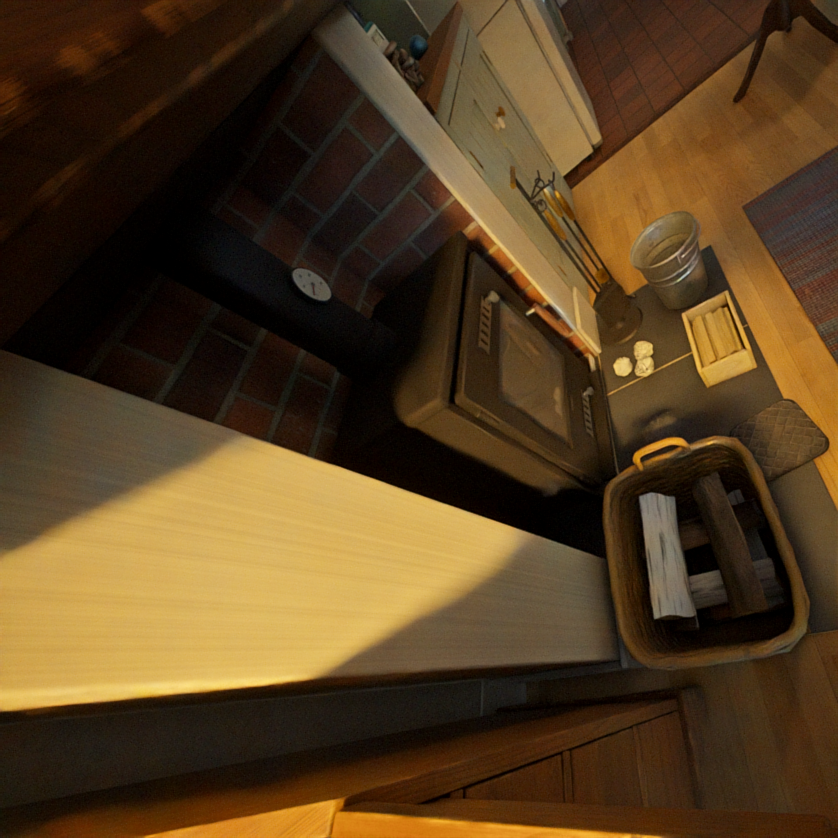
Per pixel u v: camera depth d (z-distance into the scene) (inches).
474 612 20.60
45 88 7.70
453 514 21.79
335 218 36.97
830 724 27.29
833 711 27.47
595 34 112.95
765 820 7.54
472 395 26.02
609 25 109.24
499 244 41.00
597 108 91.48
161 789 15.26
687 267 44.99
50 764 17.35
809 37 57.97
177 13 10.75
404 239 39.35
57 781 17.35
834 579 30.25
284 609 13.56
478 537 22.81
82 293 14.65
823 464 34.08
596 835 6.29
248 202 33.81
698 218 56.08
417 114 35.15
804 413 36.16
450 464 30.61
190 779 17.18
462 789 12.75
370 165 33.65
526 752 15.47
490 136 51.05
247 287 23.89
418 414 24.29
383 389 28.63
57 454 10.48
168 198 18.07
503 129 56.00
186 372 25.67
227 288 23.49
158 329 25.21
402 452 28.39
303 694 22.71
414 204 36.67
